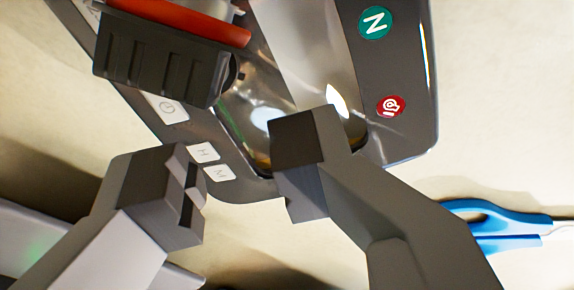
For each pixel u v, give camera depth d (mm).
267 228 207
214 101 74
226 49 62
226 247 225
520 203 175
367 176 53
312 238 211
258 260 233
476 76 129
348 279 242
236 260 236
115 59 63
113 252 60
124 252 62
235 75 90
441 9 114
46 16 125
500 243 188
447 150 155
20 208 143
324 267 233
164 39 62
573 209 175
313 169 59
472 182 167
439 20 116
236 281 257
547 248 200
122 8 58
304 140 62
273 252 225
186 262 243
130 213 62
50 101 152
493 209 172
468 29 117
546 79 128
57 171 185
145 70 63
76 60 137
